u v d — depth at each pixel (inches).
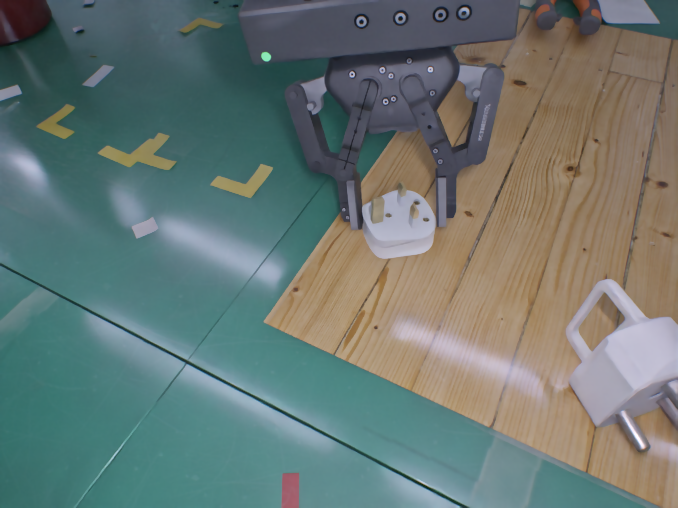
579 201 15.13
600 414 10.31
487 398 11.31
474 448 10.69
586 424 10.90
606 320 12.53
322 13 8.63
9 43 21.44
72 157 16.90
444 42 8.82
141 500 10.19
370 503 10.08
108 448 10.85
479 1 8.22
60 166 16.62
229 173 16.27
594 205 15.02
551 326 12.45
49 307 13.17
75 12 23.46
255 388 11.62
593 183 15.61
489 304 12.88
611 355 9.57
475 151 12.40
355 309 12.85
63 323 12.85
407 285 13.30
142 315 12.92
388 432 10.93
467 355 11.99
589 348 12.05
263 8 8.75
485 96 11.78
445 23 8.55
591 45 20.75
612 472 10.28
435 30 8.66
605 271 13.48
